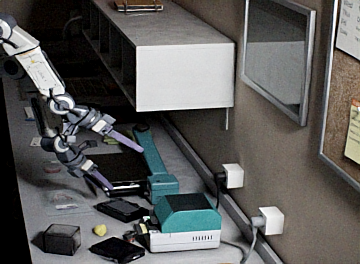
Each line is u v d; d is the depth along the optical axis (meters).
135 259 2.147
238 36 2.243
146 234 2.211
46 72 1.996
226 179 2.337
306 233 1.881
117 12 2.725
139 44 2.226
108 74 4.048
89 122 2.063
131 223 2.373
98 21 3.124
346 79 1.560
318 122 1.752
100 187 2.409
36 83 2.003
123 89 2.479
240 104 2.291
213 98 2.326
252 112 2.193
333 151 1.657
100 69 4.147
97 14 3.109
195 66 2.266
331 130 1.657
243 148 2.305
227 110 2.408
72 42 4.795
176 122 3.104
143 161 2.735
